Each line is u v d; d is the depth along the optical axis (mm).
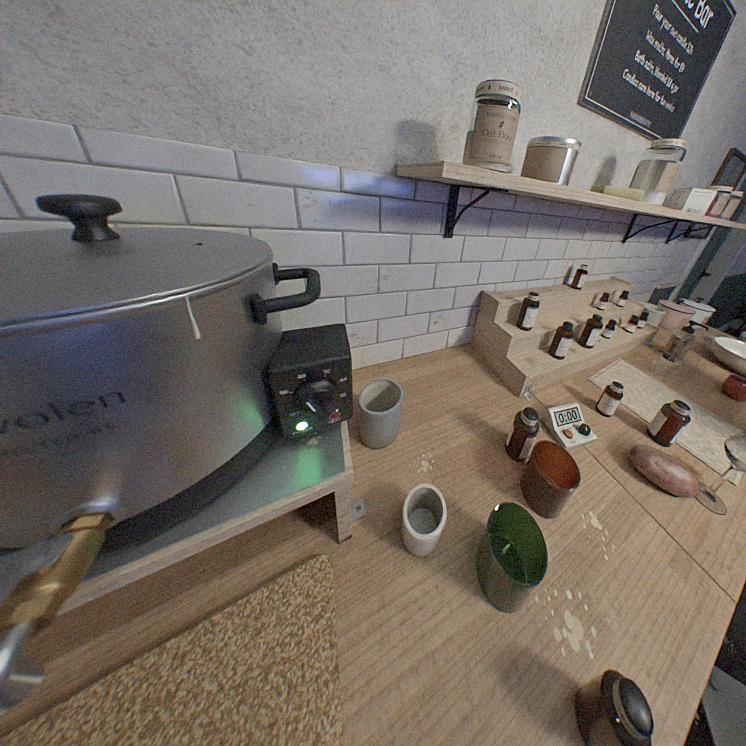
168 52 298
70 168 294
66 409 139
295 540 325
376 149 449
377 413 408
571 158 451
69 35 264
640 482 457
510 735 226
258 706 217
